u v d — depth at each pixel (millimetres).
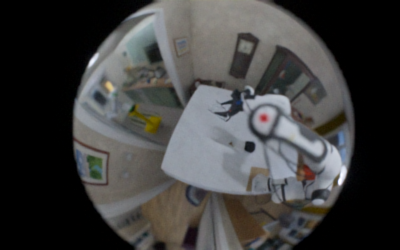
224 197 1176
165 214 837
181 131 730
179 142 686
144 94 1381
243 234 222
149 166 721
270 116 128
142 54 513
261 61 733
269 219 760
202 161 634
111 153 212
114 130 264
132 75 1174
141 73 998
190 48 763
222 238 175
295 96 683
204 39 610
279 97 170
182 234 573
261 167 626
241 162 645
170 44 415
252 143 702
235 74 1024
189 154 650
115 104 483
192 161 628
